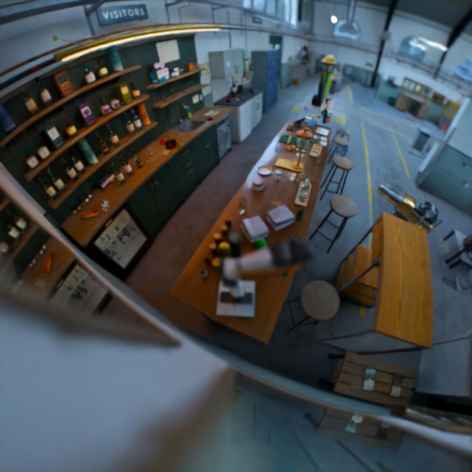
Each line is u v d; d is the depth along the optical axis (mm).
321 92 3558
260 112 4211
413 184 2919
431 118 5485
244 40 3166
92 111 1477
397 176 3071
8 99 701
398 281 986
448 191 2426
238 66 2976
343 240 2314
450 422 311
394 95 5945
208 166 3097
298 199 1495
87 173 1579
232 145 3856
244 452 92
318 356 1555
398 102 5792
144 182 1971
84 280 423
